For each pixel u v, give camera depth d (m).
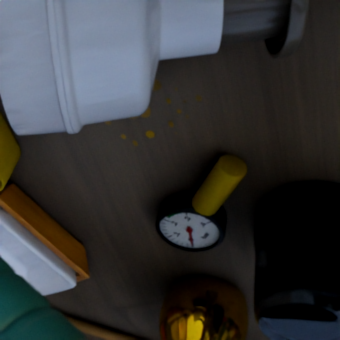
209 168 0.431
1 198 0.494
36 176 0.508
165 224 0.470
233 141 0.404
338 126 0.366
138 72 0.266
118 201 0.496
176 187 0.458
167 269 0.548
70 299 0.656
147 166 0.451
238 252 0.494
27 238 0.510
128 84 0.271
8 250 0.577
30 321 0.067
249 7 0.272
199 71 0.370
